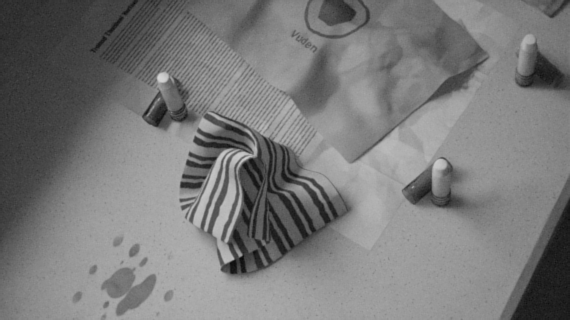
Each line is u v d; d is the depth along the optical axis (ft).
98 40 3.750
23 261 3.396
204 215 3.251
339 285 3.233
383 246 3.273
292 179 3.358
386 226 3.302
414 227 3.289
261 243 3.256
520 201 3.286
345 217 3.331
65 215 3.453
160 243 3.368
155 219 3.408
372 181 3.376
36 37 3.789
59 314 3.299
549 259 6.326
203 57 3.665
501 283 3.175
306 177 3.333
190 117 3.562
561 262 6.309
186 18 3.747
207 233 3.364
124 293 3.302
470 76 3.505
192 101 3.590
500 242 3.233
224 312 3.238
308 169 3.412
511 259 3.205
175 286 3.295
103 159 3.531
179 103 3.473
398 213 3.316
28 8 3.819
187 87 3.617
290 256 3.295
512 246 3.223
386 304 3.188
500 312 3.135
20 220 3.464
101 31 3.766
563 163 3.326
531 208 3.271
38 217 3.462
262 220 3.169
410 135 3.433
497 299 3.154
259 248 3.270
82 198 3.474
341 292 3.222
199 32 3.714
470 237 3.252
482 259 3.216
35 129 3.615
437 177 3.128
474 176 3.342
